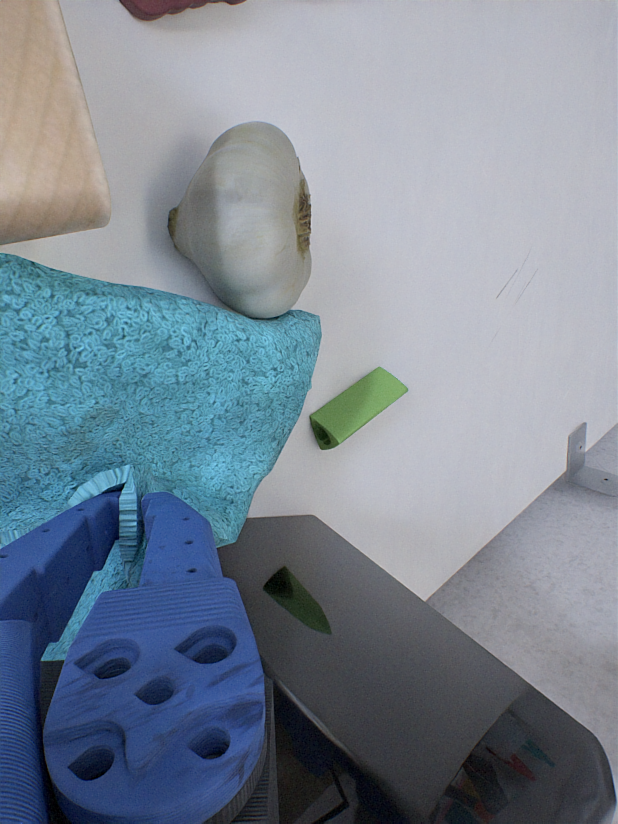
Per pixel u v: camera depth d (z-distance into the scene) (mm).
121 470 122
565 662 263
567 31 251
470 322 254
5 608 83
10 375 105
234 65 151
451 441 267
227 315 132
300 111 168
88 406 116
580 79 268
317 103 171
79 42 125
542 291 292
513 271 269
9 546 99
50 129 83
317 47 167
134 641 55
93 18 126
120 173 138
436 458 262
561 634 278
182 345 121
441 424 258
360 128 185
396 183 202
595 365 361
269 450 151
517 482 326
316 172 177
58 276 107
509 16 222
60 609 98
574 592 301
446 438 264
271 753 56
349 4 171
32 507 128
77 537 107
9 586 86
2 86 78
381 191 198
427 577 282
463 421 270
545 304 298
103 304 109
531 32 234
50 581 95
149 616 60
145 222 145
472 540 305
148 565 92
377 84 185
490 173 238
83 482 132
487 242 249
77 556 107
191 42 142
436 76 203
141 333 114
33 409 111
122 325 111
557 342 317
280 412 147
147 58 135
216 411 136
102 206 91
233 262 125
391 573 260
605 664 258
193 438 140
